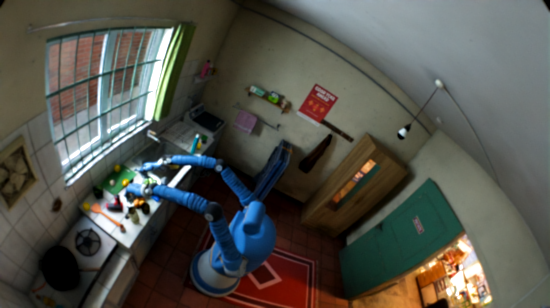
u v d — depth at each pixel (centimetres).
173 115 219.2
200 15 138.7
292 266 256.0
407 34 62.9
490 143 72.4
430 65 73.9
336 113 263.1
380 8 57.0
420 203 206.7
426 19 39.3
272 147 310.1
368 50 154.0
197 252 207.4
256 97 269.0
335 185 283.7
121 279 109.2
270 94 252.8
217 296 170.1
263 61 238.7
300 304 212.4
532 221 43.1
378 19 70.3
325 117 269.3
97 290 76.8
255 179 345.3
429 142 249.0
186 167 193.9
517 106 24.9
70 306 52.4
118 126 136.8
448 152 203.1
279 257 258.6
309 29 205.4
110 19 54.4
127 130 141.4
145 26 90.4
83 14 38.8
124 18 62.7
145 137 177.2
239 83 260.6
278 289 218.4
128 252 113.5
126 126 147.7
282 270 243.9
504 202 94.5
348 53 214.0
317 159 290.8
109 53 81.6
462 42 32.7
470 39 27.6
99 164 115.5
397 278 194.4
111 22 60.3
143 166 134.6
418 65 89.6
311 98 257.4
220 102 280.6
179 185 195.1
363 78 228.3
